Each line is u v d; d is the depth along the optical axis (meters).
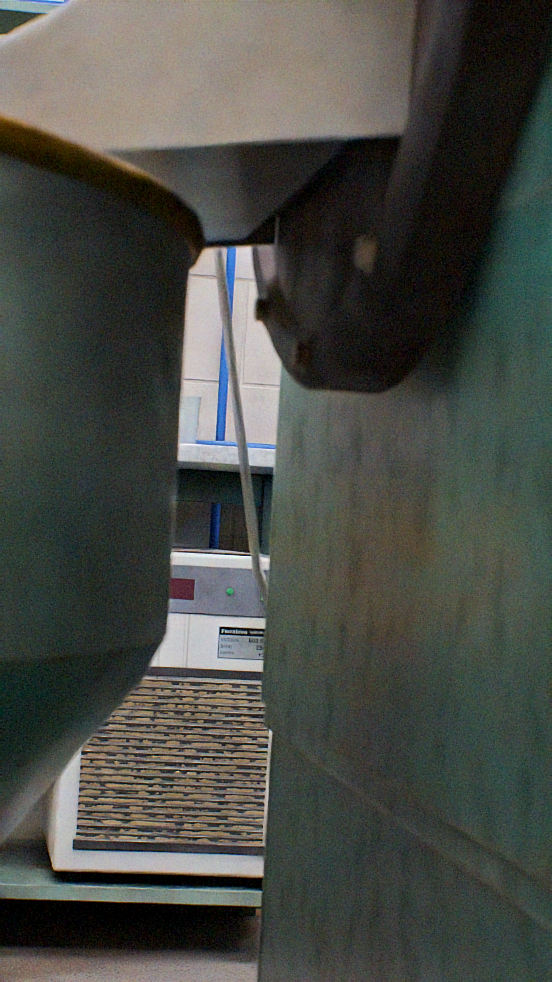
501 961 0.766
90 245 0.758
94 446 0.771
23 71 0.803
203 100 0.814
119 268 0.785
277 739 1.310
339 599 1.077
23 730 0.765
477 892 0.805
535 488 0.724
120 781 3.380
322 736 1.100
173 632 3.396
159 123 0.811
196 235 0.887
